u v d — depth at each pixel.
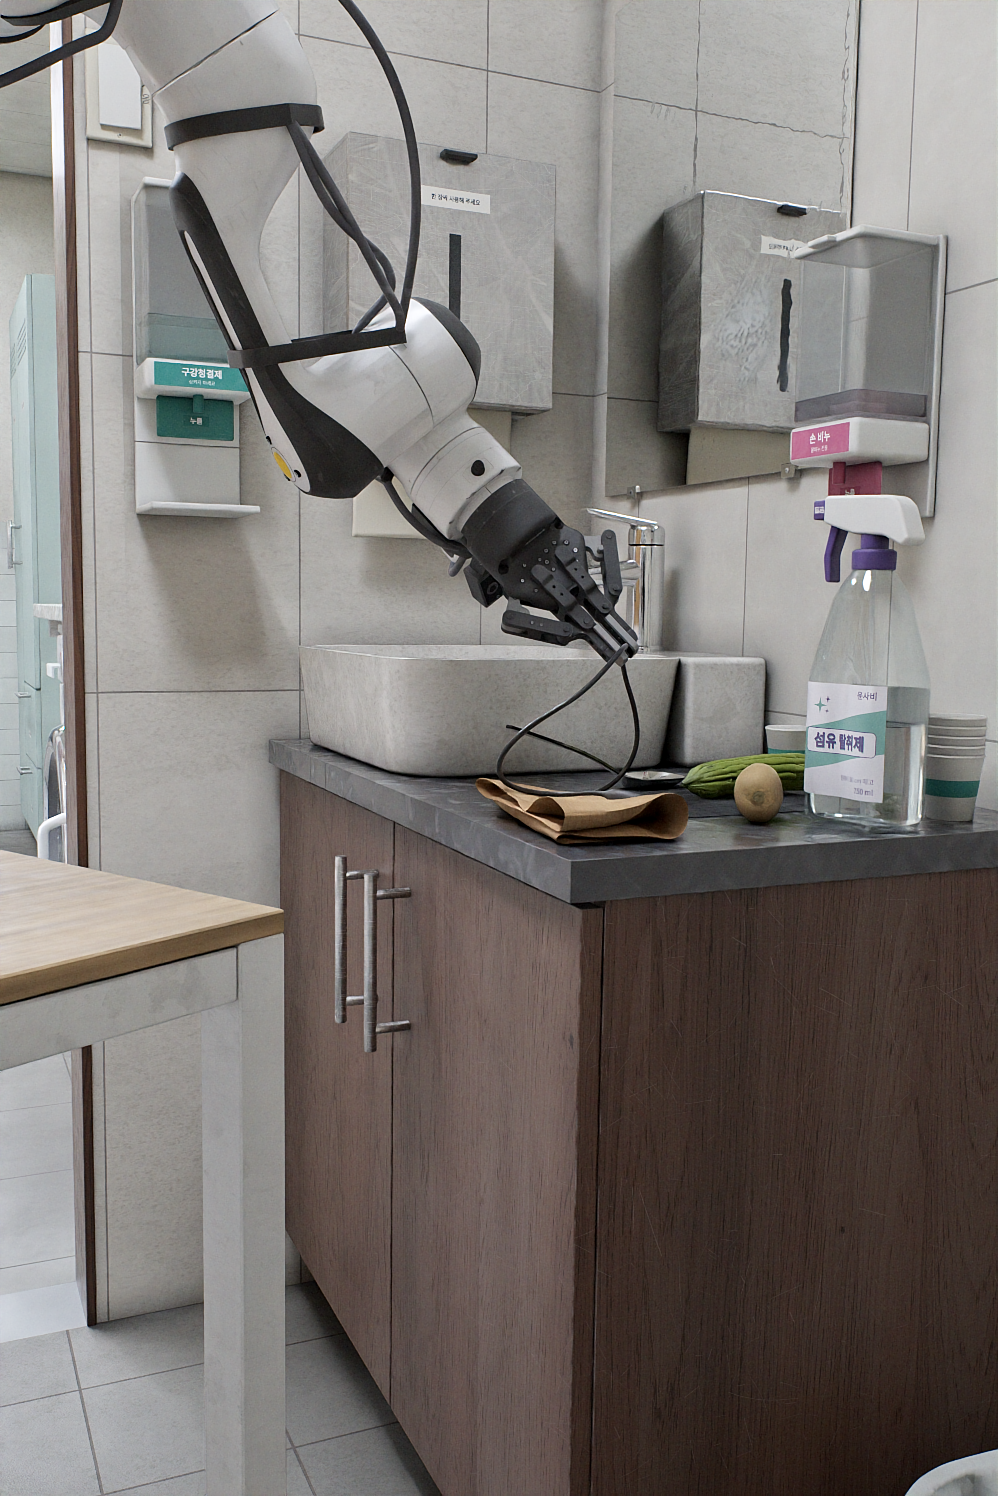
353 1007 1.426
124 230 1.571
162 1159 1.705
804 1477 1.062
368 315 1.040
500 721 1.342
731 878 0.968
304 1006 1.610
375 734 1.382
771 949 0.996
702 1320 1.005
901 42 1.259
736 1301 1.016
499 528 1.101
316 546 1.704
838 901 1.016
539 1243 1.008
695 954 0.968
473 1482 1.147
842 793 1.064
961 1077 1.086
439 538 1.156
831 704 1.066
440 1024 1.187
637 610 1.609
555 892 0.937
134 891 0.931
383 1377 1.369
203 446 1.625
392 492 1.149
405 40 1.683
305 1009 1.606
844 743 1.060
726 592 1.556
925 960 1.058
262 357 0.986
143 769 1.645
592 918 0.932
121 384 1.588
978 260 1.177
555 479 1.830
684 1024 0.971
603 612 1.110
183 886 1.680
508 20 1.735
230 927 0.847
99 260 1.563
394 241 1.594
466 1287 1.149
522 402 1.682
